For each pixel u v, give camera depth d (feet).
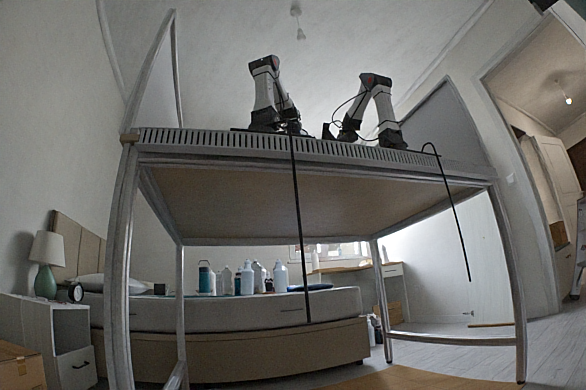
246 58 7.091
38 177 3.412
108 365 1.014
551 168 7.917
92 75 5.088
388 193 3.019
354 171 2.068
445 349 4.316
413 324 7.848
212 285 7.182
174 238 3.762
